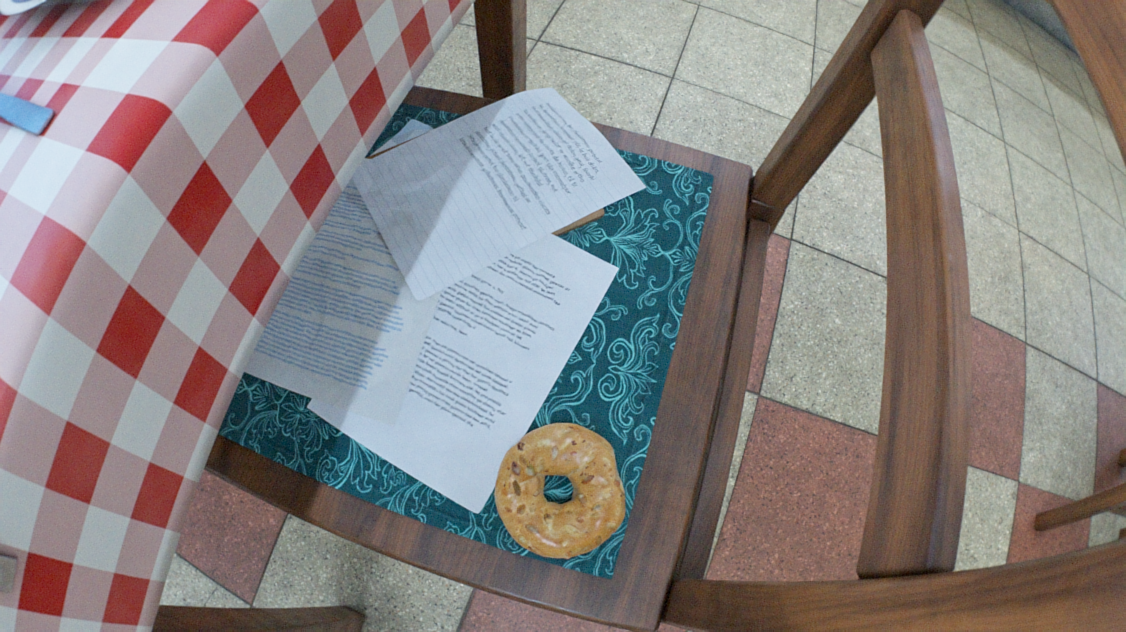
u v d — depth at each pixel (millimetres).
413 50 290
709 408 422
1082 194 1145
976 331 951
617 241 478
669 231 483
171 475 192
